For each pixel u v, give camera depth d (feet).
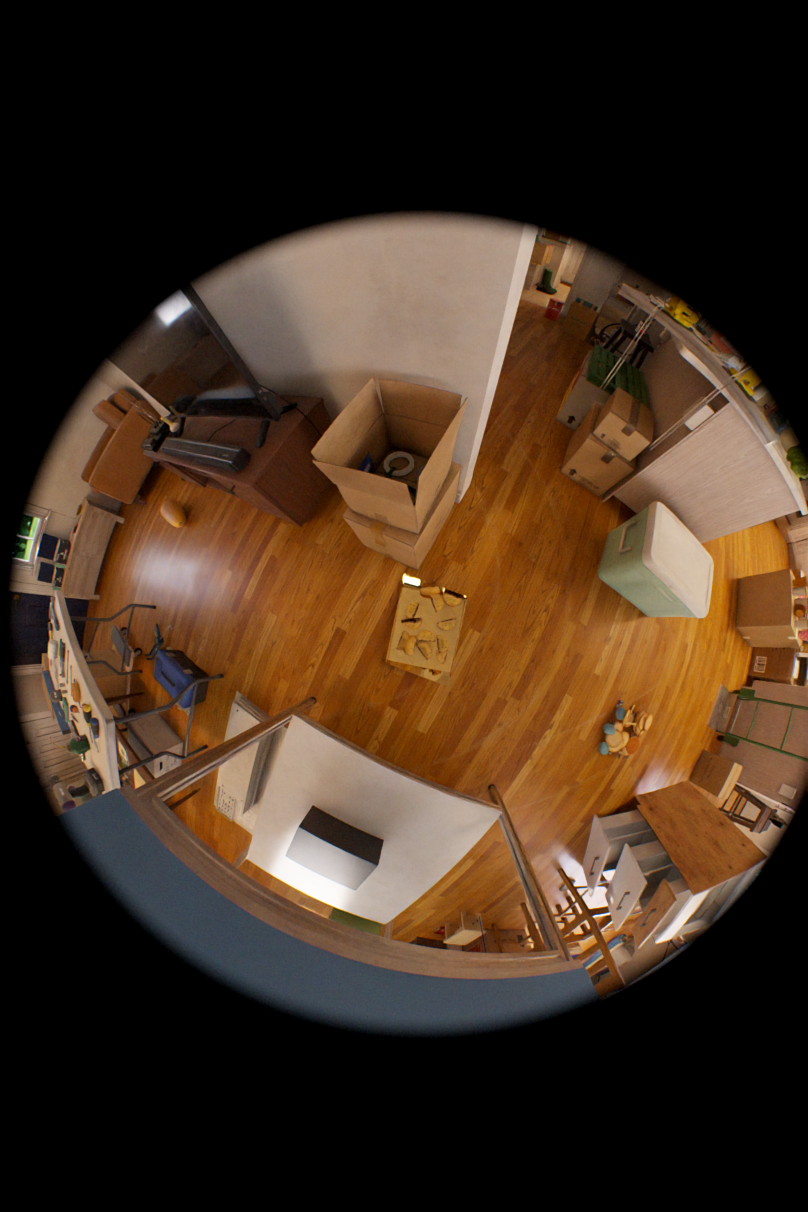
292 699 3.454
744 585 3.079
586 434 2.561
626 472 2.590
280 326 1.013
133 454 2.526
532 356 3.638
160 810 0.669
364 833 2.573
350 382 1.777
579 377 2.347
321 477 2.906
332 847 2.133
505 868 3.258
